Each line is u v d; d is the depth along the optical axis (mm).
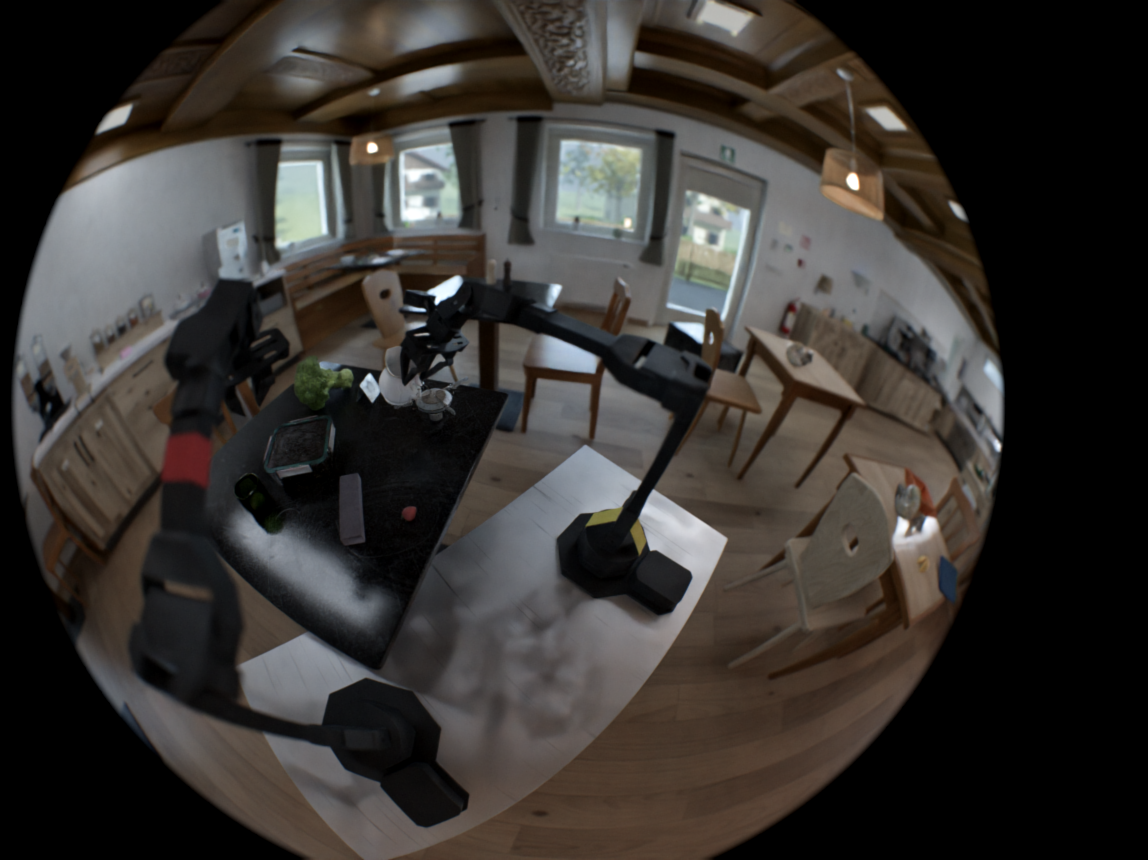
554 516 667
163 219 965
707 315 1421
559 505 691
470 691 359
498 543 609
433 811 138
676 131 1951
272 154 1657
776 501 1327
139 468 938
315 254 2872
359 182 3082
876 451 1557
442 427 709
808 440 1753
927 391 1392
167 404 565
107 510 611
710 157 1992
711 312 1345
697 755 409
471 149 2592
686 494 1437
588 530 548
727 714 515
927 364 1369
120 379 770
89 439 524
